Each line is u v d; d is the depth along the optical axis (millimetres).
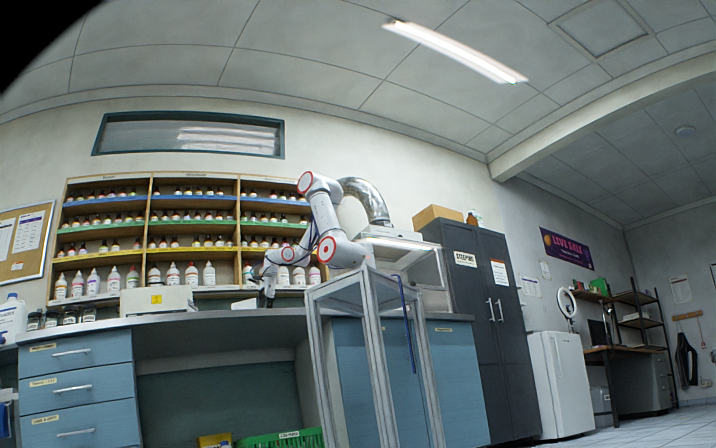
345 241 1528
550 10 1546
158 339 1580
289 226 2221
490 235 2854
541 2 1473
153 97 1667
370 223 2456
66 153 1363
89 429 1200
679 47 1646
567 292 3869
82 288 1526
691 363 5195
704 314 4874
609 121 2600
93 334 1236
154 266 1770
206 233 2013
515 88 2496
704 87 2071
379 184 2808
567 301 4230
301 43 1722
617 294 4848
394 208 2884
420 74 2273
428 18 1665
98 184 1525
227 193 2087
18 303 1200
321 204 1537
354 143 2678
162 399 1898
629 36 1689
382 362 1439
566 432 2942
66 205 1362
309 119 2433
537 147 3130
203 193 1990
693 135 2895
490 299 2723
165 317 1400
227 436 1912
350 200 2648
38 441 1089
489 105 2731
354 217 2665
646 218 5138
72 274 1535
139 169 1716
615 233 5367
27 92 810
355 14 1545
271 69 1905
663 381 4285
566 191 4400
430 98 2588
